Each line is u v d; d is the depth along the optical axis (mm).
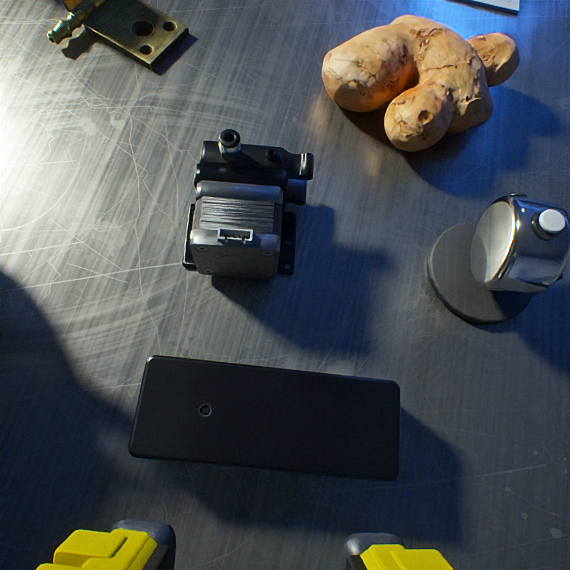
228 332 232
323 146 275
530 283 204
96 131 265
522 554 209
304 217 258
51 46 282
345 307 242
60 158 257
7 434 208
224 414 188
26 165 253
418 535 208
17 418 210
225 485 208
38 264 235
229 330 232
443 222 264
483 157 282
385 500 212
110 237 244
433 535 209
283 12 308
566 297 255
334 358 232
